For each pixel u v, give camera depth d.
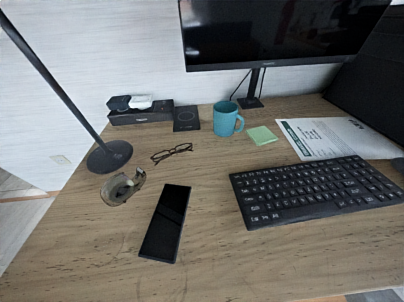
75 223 0.294
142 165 0.399
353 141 0.421
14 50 0.481
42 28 0.448
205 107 0.621
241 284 0.216
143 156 0.424
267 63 0.426
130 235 0.273
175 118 0.548
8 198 1.165
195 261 0.239
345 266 0.224
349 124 0.480
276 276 0.220
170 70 0.570
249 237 0.260
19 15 0.424
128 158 0.407
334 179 0.318
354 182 0.310
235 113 0.408
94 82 0.576
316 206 0.278
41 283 0.229
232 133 0.466
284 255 0.238
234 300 0.205
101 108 0.660
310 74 0.633
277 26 0.363
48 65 0.520
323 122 0.496
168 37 0.493
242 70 0.595
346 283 0.211
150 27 0.470
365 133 0.444
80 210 0.314
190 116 0.553
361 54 0.462
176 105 0.684
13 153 0.809
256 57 0.413
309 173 0.336
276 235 0.260
